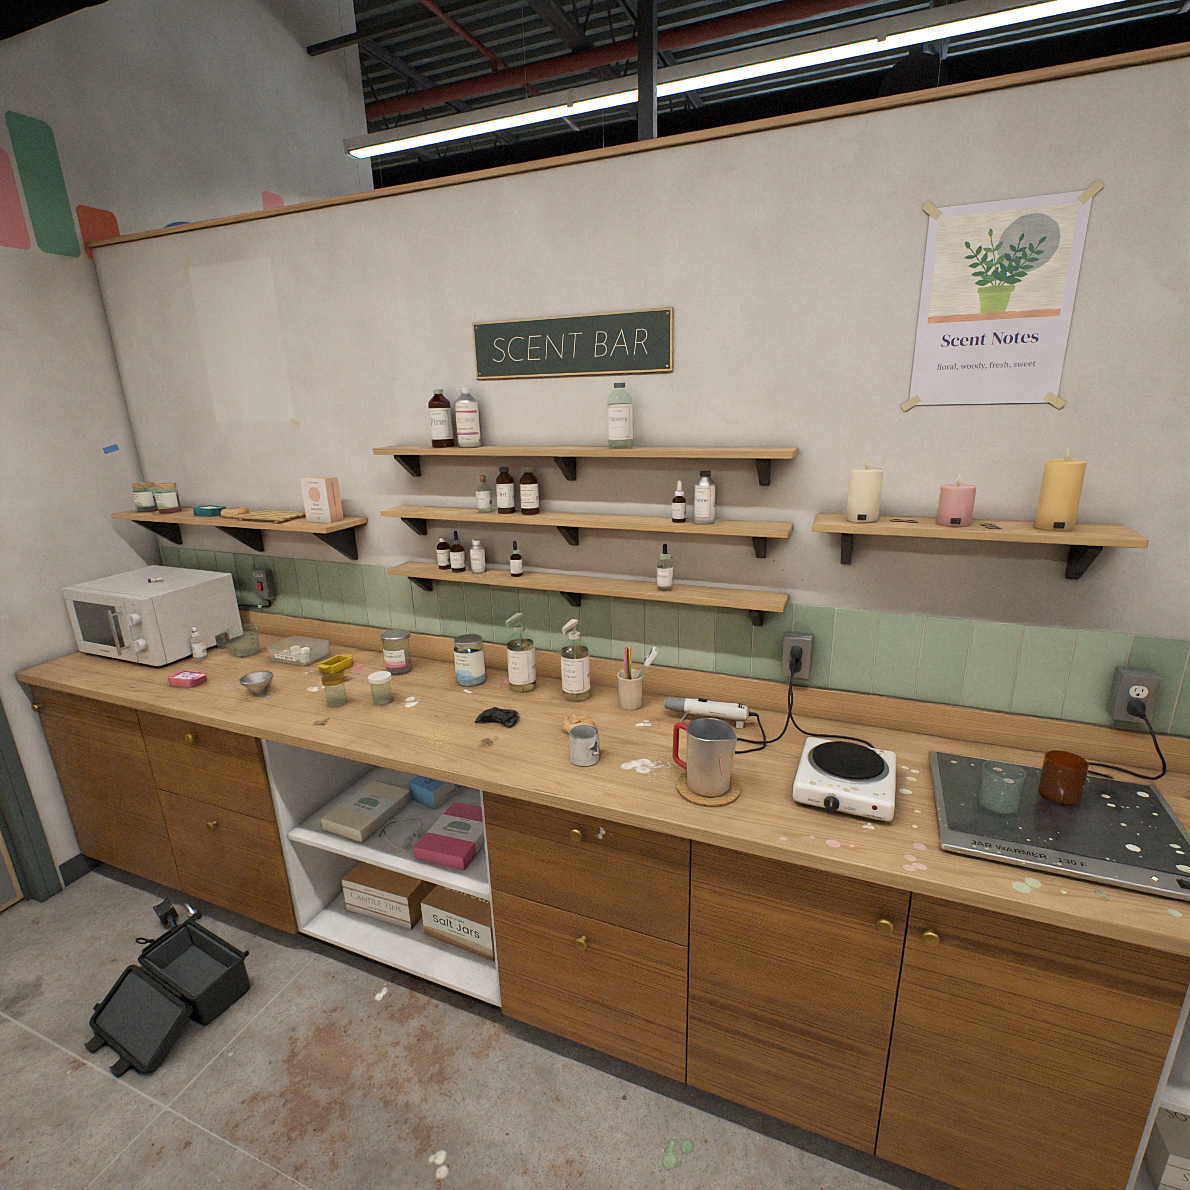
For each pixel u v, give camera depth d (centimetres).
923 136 143.0
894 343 156.0
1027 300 143.7
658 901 156.1
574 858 162.6
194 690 218.1
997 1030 131.8
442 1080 182.5
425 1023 199.3
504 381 198.0
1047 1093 131.4
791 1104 157.9
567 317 184.1
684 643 199.0
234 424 245.7
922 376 155.4
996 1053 133.3
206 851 227.3
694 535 188.6
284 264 216.8
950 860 130.3
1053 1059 128.9
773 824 142.6
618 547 198.9
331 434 229.3
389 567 235.8
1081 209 136.1
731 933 150.5
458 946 211.5
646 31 161.1
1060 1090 130.2
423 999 207.2
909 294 152.1
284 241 214.3
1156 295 135.6
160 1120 174.4
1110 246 136.2
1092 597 155.0
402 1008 204.4
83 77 241.7
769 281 162.6
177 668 236.7
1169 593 149.0
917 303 152.0
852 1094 150.1
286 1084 182.7
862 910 135.9
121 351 258.1
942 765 158.3
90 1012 206.2
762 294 164.0
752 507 179.9
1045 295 142.3
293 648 244.9
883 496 166.4
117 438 263.7
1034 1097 132.8
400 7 379.8
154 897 253.6
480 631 227.9
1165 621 150.8
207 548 271.2
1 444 228.8
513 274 187.5
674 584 194.1
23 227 229.0
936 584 167.4
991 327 147.6
